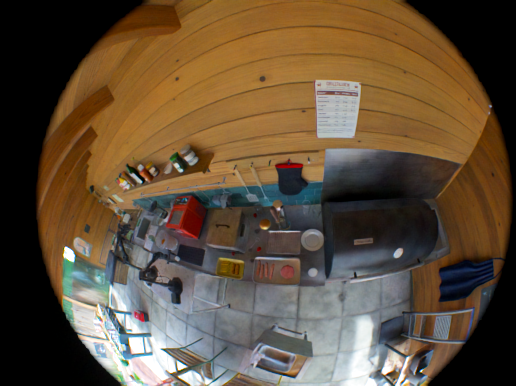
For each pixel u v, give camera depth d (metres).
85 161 0.463
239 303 1.546
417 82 0.207
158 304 1.559
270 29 0.214
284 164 0.753
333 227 0.698
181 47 0.216
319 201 1.111
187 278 1.033
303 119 0.553
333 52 0.266
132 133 0.545
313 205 1.156
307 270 0.880
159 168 0.879
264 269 0.942
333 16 0.122
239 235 0.948
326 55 0.284
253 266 0.971
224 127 0.610
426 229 0.517
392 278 1.248
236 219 0.972
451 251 0.502
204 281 1.794
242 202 1.224
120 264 1.833
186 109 0.498
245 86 0.431
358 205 0.791
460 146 0.276
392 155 0.608
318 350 0.974
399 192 0.883
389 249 0.586
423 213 0.561
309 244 0.979
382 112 0.426
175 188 1.127
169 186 1.103
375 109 0.425
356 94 0.395
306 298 1.451
